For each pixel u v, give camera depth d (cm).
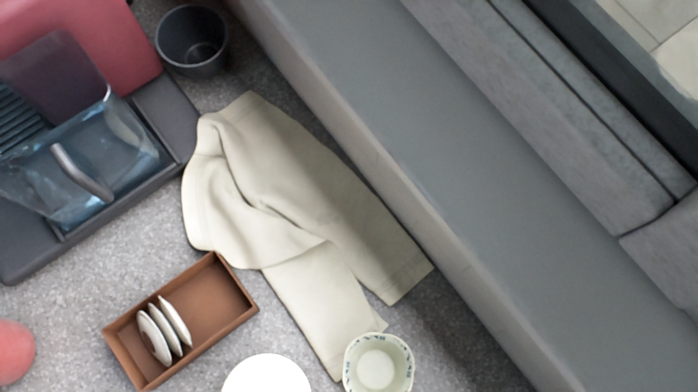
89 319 69.1
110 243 71.8
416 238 71.1
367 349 67.2
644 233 37.1
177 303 69.6
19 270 67.8
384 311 69.8
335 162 74.9
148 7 81.3
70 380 67.2
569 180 40.9
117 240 71.9
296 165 74.7
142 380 65.7
